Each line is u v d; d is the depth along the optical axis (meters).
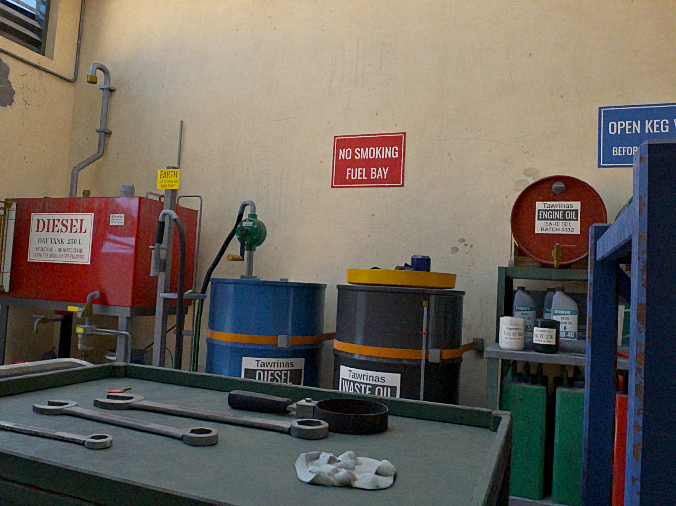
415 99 2.948
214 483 0.498
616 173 2.564
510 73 2.777
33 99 3.552
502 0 2.819
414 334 2.161
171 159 3.503
